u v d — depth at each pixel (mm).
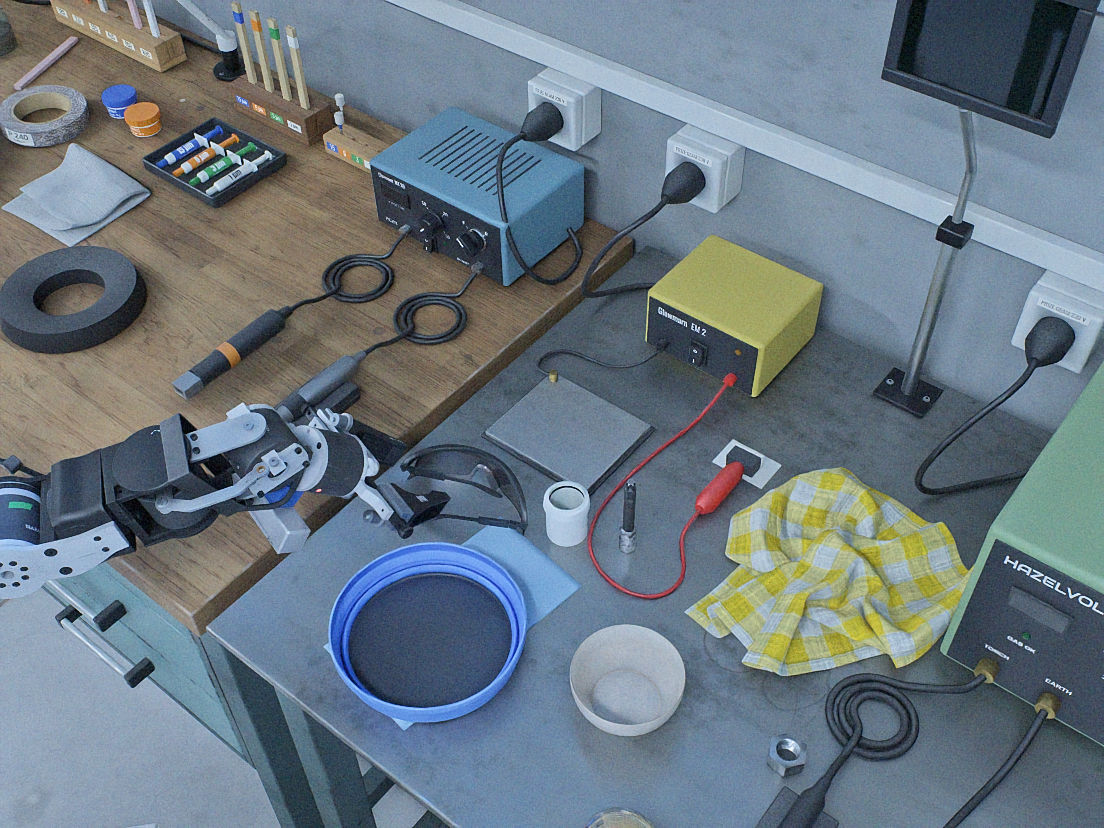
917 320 1308
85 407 1314
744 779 1003
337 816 1367
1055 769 1004
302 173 1608
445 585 1138
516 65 1473
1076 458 983
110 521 936
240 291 1443
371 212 1546
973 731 1030
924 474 1228
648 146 1411
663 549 1168
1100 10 973
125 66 1804
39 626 2128
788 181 1308
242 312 1417
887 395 1299
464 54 1522
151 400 1319
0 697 2031
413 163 1448
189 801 1897
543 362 1350
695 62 1292
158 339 1387
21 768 1941
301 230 1523
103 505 941
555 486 1156
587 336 1379
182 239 1514
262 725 1381
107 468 944
